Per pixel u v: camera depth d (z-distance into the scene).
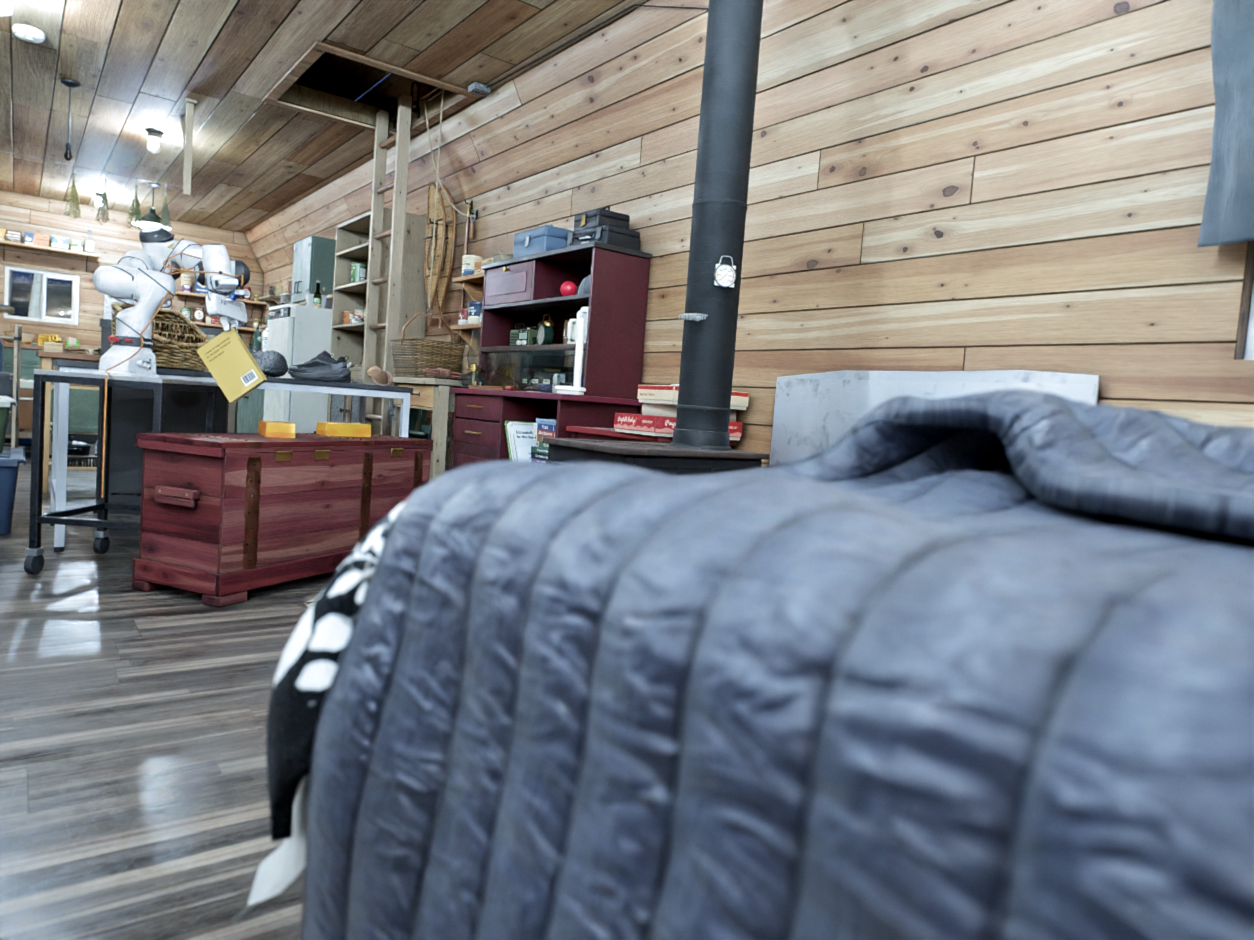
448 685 0.519
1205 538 0.574
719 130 2.208
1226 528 0.537
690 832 0.336
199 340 3.591
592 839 0.386
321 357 3.825
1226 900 0.192
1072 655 0.248
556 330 4.143
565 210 4.120
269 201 7.337
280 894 1.139
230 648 2.167
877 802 0.266
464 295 4.992
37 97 4.964
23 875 1.139
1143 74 2.008
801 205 2.876
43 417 2.761
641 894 0.353
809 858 0.285
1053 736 0.234
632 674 0.375
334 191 6.545
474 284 4.759
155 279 2.914
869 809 0.268
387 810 0.531
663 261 3.485
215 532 2.551
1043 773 0.231
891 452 0.843
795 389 2.827
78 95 4.876
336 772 0.567
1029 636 0.261
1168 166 1.960
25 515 3.860
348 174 6.189
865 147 2.664
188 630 2.293
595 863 0.381
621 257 3.458
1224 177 1.788
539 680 0.439
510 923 0.428
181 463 2.599
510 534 0.499
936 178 2.454
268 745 0.684
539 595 0.450
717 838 0.323
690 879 0.332
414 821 0.518
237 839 1.268
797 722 0.297
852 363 2.686
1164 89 1.970
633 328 3.531
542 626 0.442
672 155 3.454
